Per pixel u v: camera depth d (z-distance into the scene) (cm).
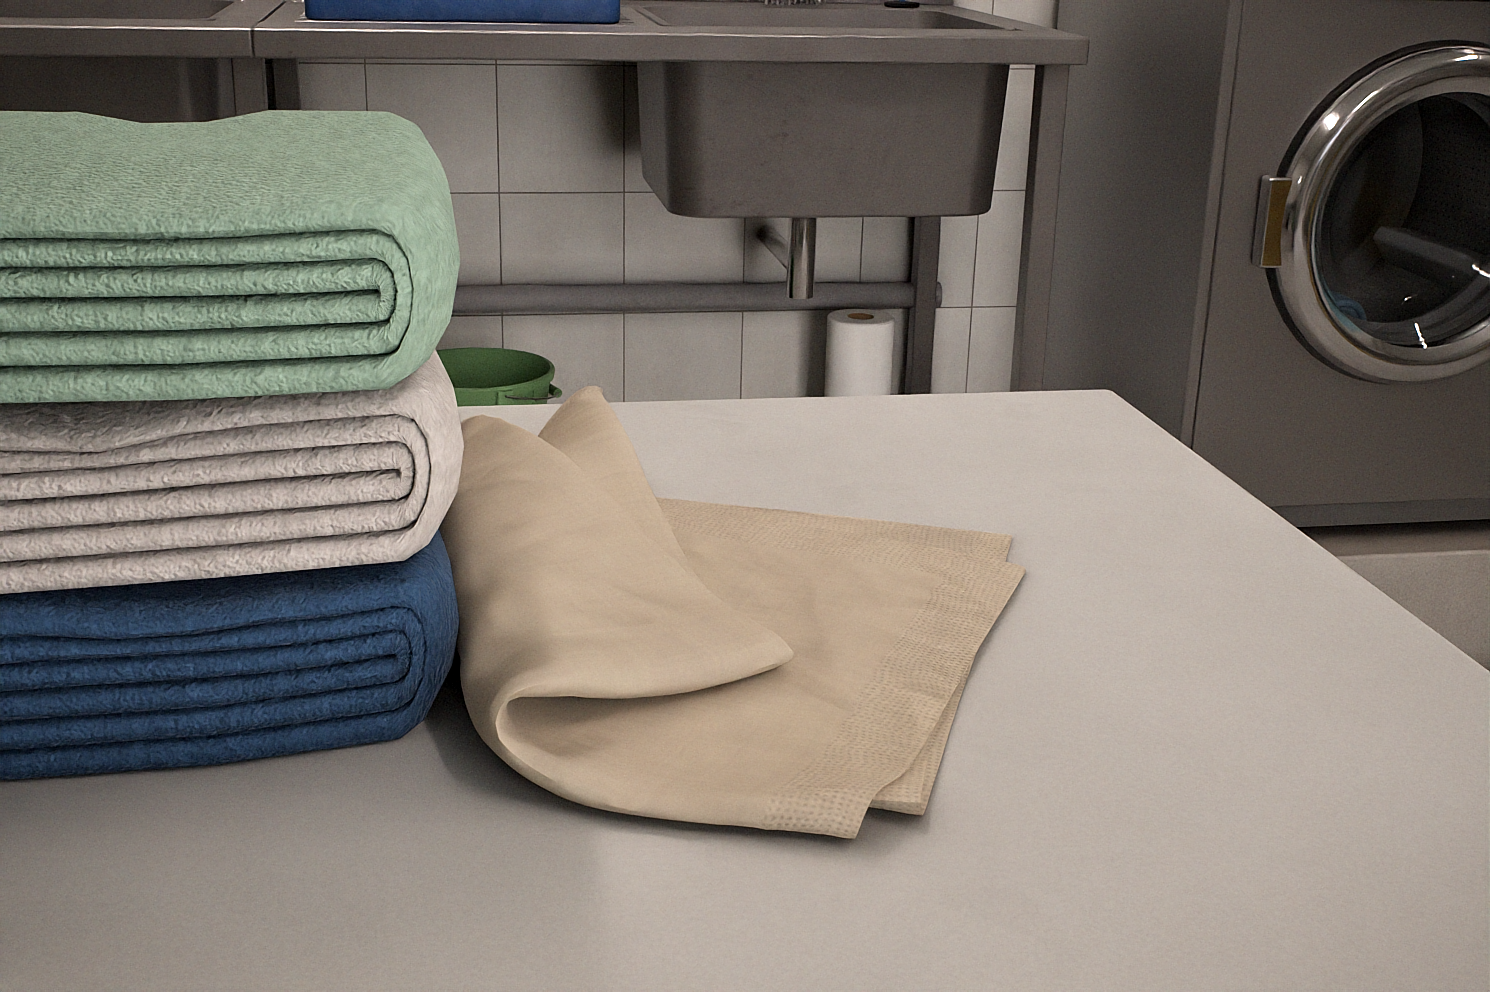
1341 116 218.8
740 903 36.4
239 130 46.8
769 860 38.1
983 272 290.2
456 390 237.2
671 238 278.7
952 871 37.8
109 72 207.0
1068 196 272.6
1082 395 74.4
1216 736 44.3
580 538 49.1
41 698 39.9
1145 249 243.6
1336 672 48.2
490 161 269.5
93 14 239.8
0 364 36.8
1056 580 54.1
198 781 40.8
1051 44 215.8
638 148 272.9
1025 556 56.1
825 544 55.4
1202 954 35.1
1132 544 57.3
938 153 229.0
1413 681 47.7
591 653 42.6
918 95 225.6
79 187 37.1
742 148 224.1
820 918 36.0
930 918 36.1
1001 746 43.5
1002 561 54.9
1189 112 227.8
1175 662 48.5
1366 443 239.9
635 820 39.6
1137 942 35.4
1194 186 227.1
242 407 39.4
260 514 40.3
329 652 41.4
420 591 42.4
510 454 52.9
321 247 37.0
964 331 293.1
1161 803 40.9
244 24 202.5
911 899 36.7
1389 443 240.5
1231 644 49.8
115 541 39.2
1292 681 47.5
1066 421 70.7
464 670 43.0
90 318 36.6
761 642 45.6
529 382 241.4
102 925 35.1
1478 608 246.5
